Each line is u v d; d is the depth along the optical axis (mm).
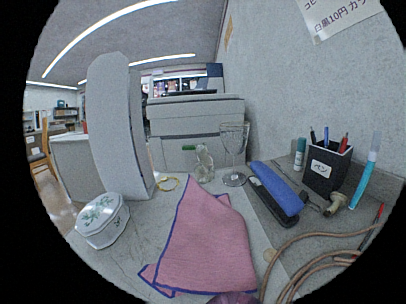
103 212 58
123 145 130
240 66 818
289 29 251
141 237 67
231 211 123
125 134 132
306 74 238
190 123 607
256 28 461
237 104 637
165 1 847
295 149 291
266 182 144
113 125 122
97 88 105
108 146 118
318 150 139
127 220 84
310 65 216
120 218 75
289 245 56
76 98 2375
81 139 435
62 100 1445
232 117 639
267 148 499
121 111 128
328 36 131
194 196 167
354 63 92
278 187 125
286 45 291
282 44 309
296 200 97
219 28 1649
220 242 76
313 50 191
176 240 78
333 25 105
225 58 1391
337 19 87
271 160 288
